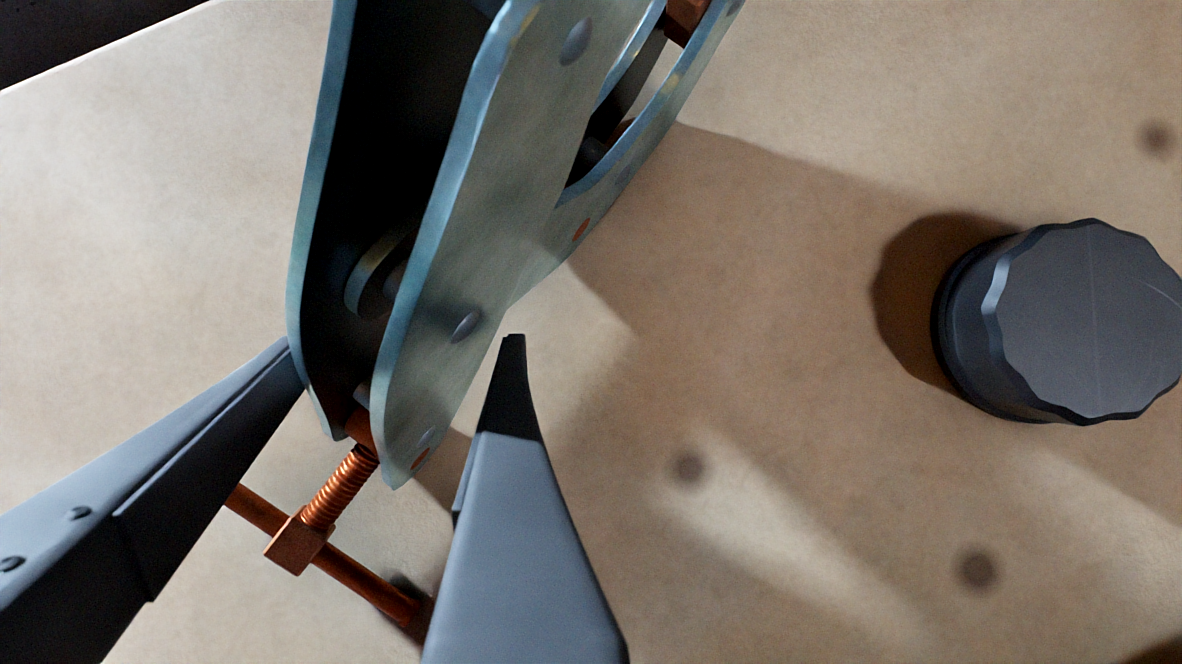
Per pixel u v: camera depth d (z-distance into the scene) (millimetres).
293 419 169
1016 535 165
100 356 171
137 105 177
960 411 168
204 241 174
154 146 176
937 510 166
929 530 165
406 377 106
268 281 172
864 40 177
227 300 172
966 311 154
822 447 167
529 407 106
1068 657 162
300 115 176
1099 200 172
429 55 88
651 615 164
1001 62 176
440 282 91
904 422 168
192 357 171
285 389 127
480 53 67
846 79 176
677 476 167
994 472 166
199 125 176
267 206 174
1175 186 173
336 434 154
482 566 72
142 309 172
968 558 165
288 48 178
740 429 168
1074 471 166
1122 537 165
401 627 164
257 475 168
